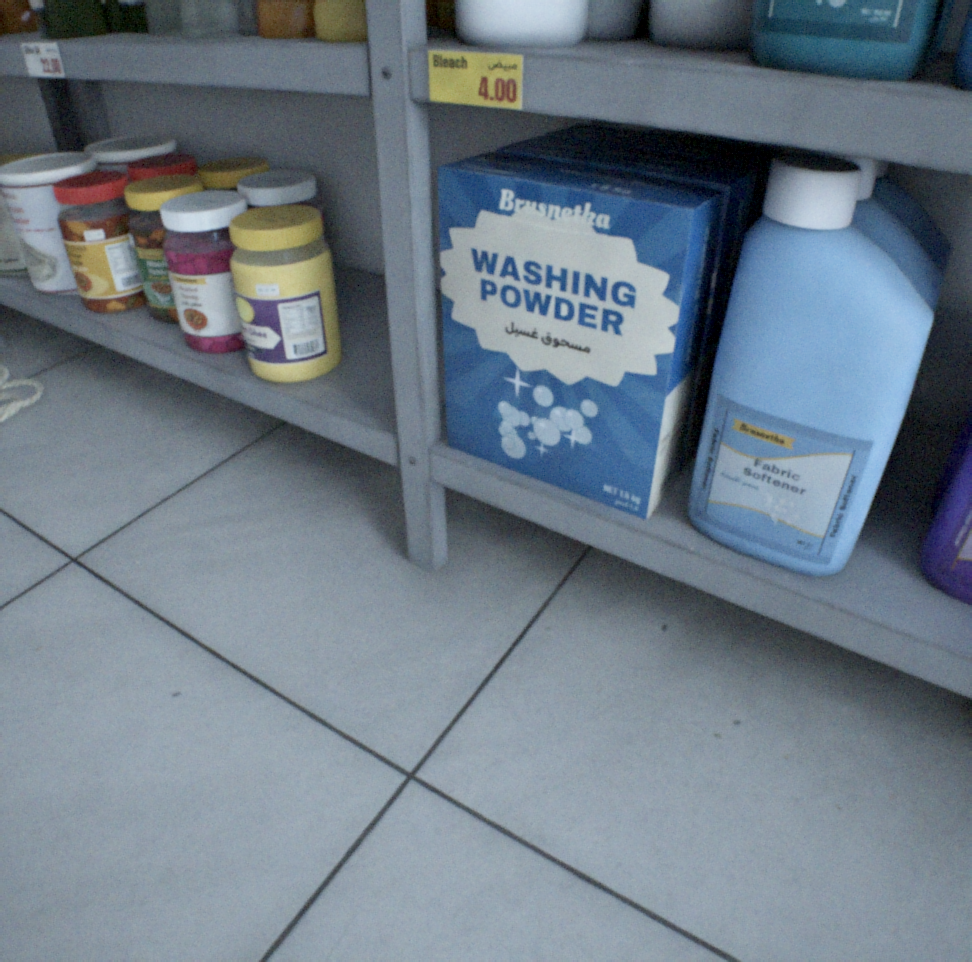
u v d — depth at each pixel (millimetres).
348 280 972
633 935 448
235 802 524
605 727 580
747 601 525
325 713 591
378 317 870
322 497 828
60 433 942
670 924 453
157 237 800
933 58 412
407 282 553
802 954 435
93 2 666
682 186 472
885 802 519
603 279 477
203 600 694
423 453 642
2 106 1342
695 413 586
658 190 457
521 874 482
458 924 455
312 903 465
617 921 456
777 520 493
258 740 568
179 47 566
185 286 749
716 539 533
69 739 564
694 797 528
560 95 416
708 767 548
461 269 538
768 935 446
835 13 327
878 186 510
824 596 491
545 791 534
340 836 504
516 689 612
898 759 548
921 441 651
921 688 603
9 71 719
